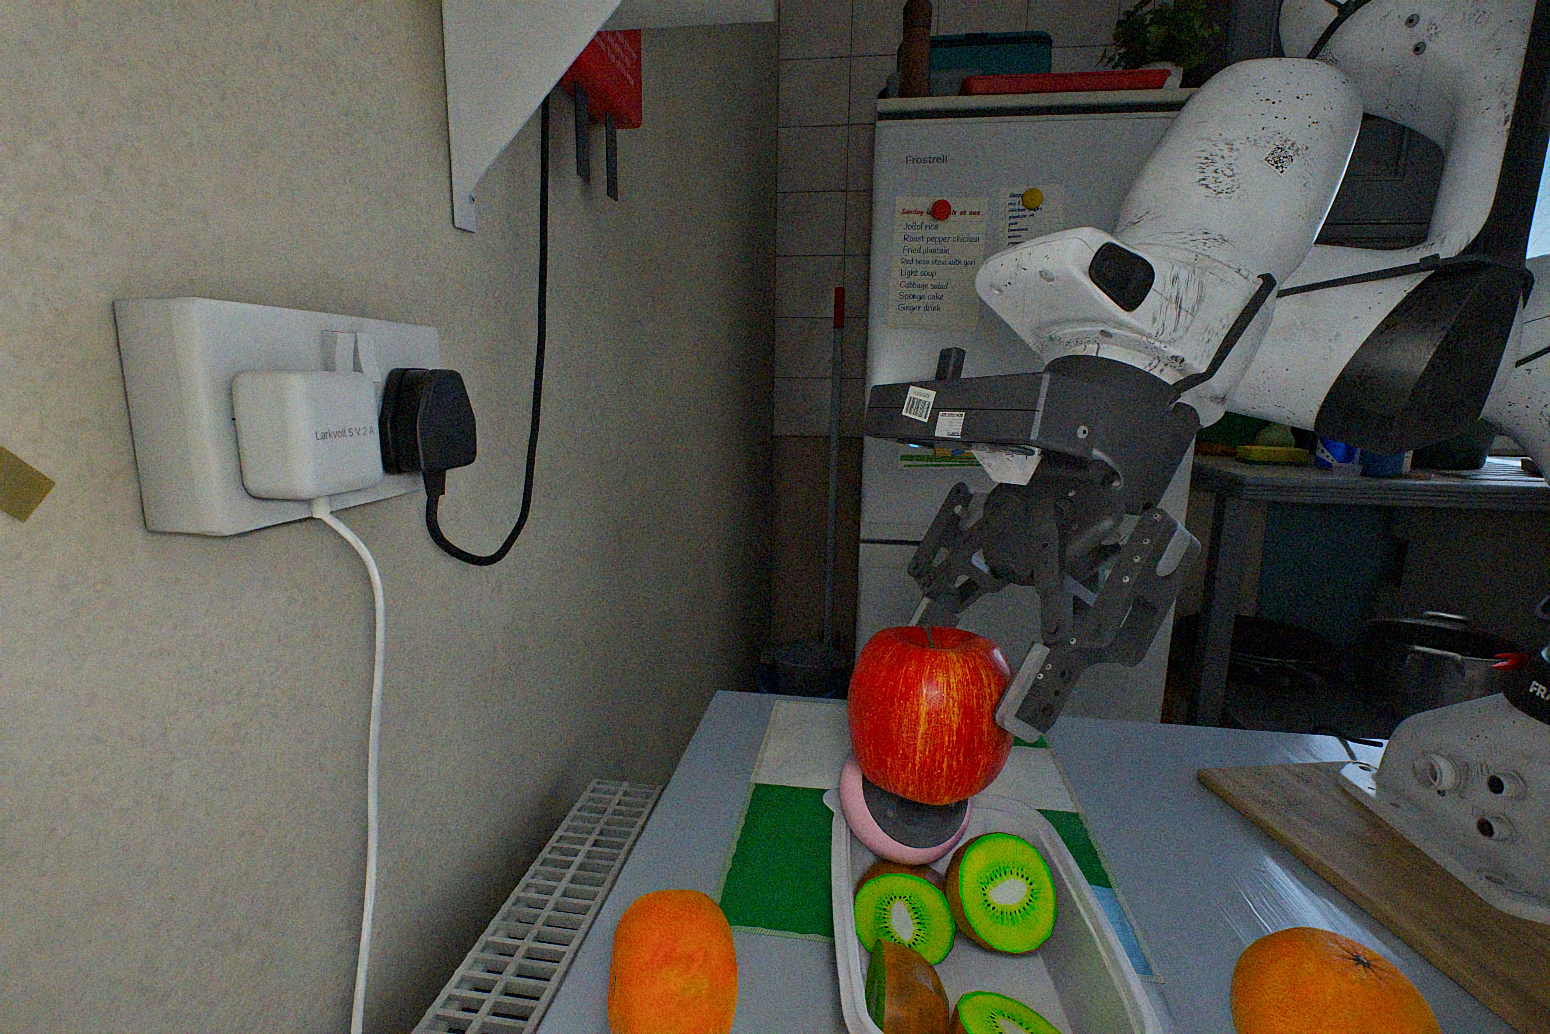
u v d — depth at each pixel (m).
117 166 0.254
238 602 0.312
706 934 0.275
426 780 0.453
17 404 0.227
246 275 0.309
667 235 0.911
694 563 1.124
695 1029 0.259
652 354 0.872
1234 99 0.329
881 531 1.290
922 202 1.179
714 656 1.301
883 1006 0.309
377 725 0.298
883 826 0.376
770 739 0.635
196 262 0.286
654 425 0.891
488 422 0.509
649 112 0.822
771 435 1.899
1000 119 1.141
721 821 0.517
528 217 0.553
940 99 1.151
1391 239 1.362
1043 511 0.321
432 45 0.427
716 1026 0.264
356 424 0.288
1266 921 0.426
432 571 0.451
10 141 0.222
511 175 0.525
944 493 1.262
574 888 0.512
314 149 0.342
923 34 1.174
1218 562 1.328
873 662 0.314
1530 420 0.411
